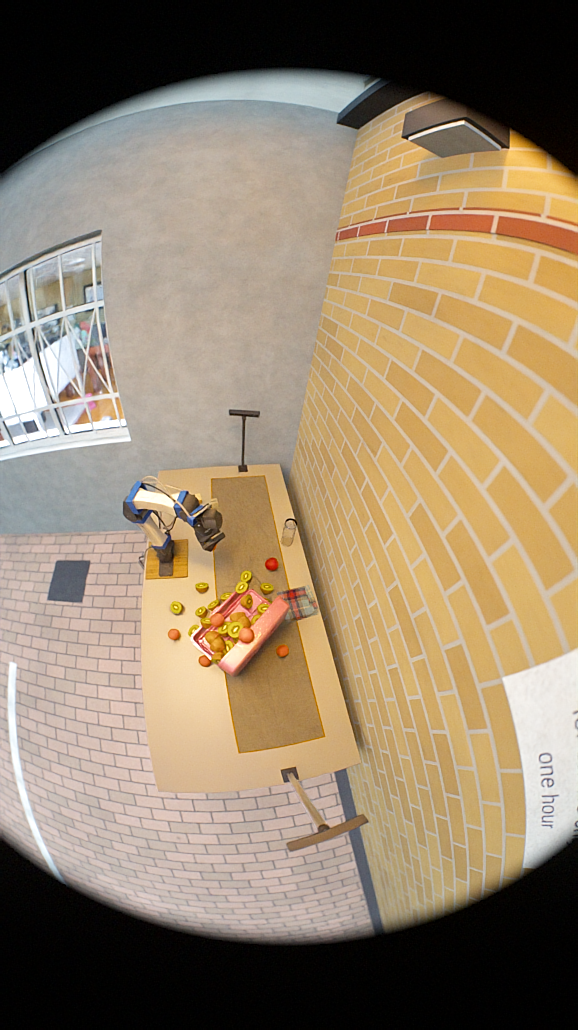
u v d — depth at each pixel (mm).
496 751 250
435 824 275
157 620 981
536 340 227
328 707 843
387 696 686
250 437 1609
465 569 444
